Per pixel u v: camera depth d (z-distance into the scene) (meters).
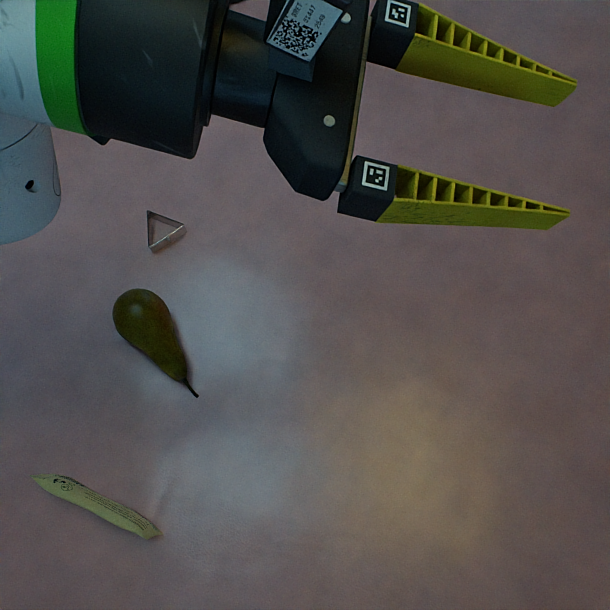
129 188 0.900
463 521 0.730
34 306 0.836
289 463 0.755
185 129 0.282
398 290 0.835
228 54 0.285
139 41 0.257
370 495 0.741
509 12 1.000
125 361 0.806
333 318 0.822
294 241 0.865
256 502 0.740
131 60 0.260
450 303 0.827
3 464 0.764
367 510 0.735
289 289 0.839
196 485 0.748
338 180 0.297
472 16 1.000
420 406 0.778
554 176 0.894
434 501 0.738
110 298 0.838
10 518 0.742
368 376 0.792
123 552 0.725
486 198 0.311
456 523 0.729
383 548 0.720
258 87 0.292
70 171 0.911
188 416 0.778
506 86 0.351
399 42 0.329
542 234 0.861
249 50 0.287
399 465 0.752
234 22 0.289
